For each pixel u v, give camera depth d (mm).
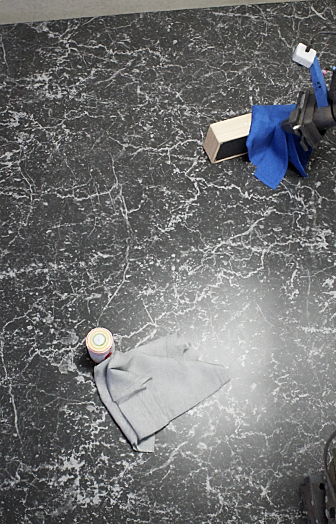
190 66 1336
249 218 1146
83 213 1136
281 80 1327
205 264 1093
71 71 1313
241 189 1178
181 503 893
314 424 960
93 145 1216
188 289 1067
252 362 1006
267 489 908
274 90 1311
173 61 1341
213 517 886
